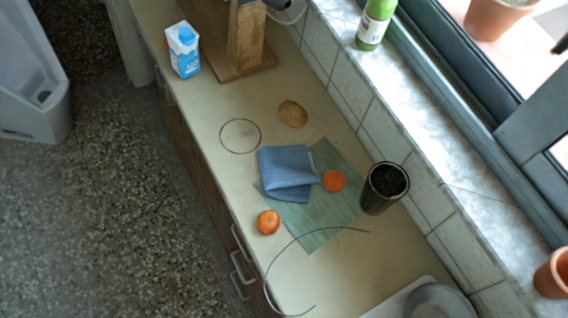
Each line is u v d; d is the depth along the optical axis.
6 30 1.630
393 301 0.925
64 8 2.359
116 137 2.036
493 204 0.712
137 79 2.118
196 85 1.148
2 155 1.937
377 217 1.029
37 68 1.713
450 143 0.759
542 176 0.666
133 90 2.165
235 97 1.143
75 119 2.057
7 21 1.630
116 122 2.073
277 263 0.954
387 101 0.786
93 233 1.821
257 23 1.034
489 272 0.863
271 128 1.111
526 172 0.690
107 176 1.943
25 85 1.684
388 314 0.912
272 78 1.185
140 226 1.856
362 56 0.829
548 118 0.619
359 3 0.896
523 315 0.821
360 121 1.094
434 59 0.811
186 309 1.723
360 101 1.058
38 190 1.881
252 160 1.064
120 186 1.928
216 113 1.115
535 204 0.682
